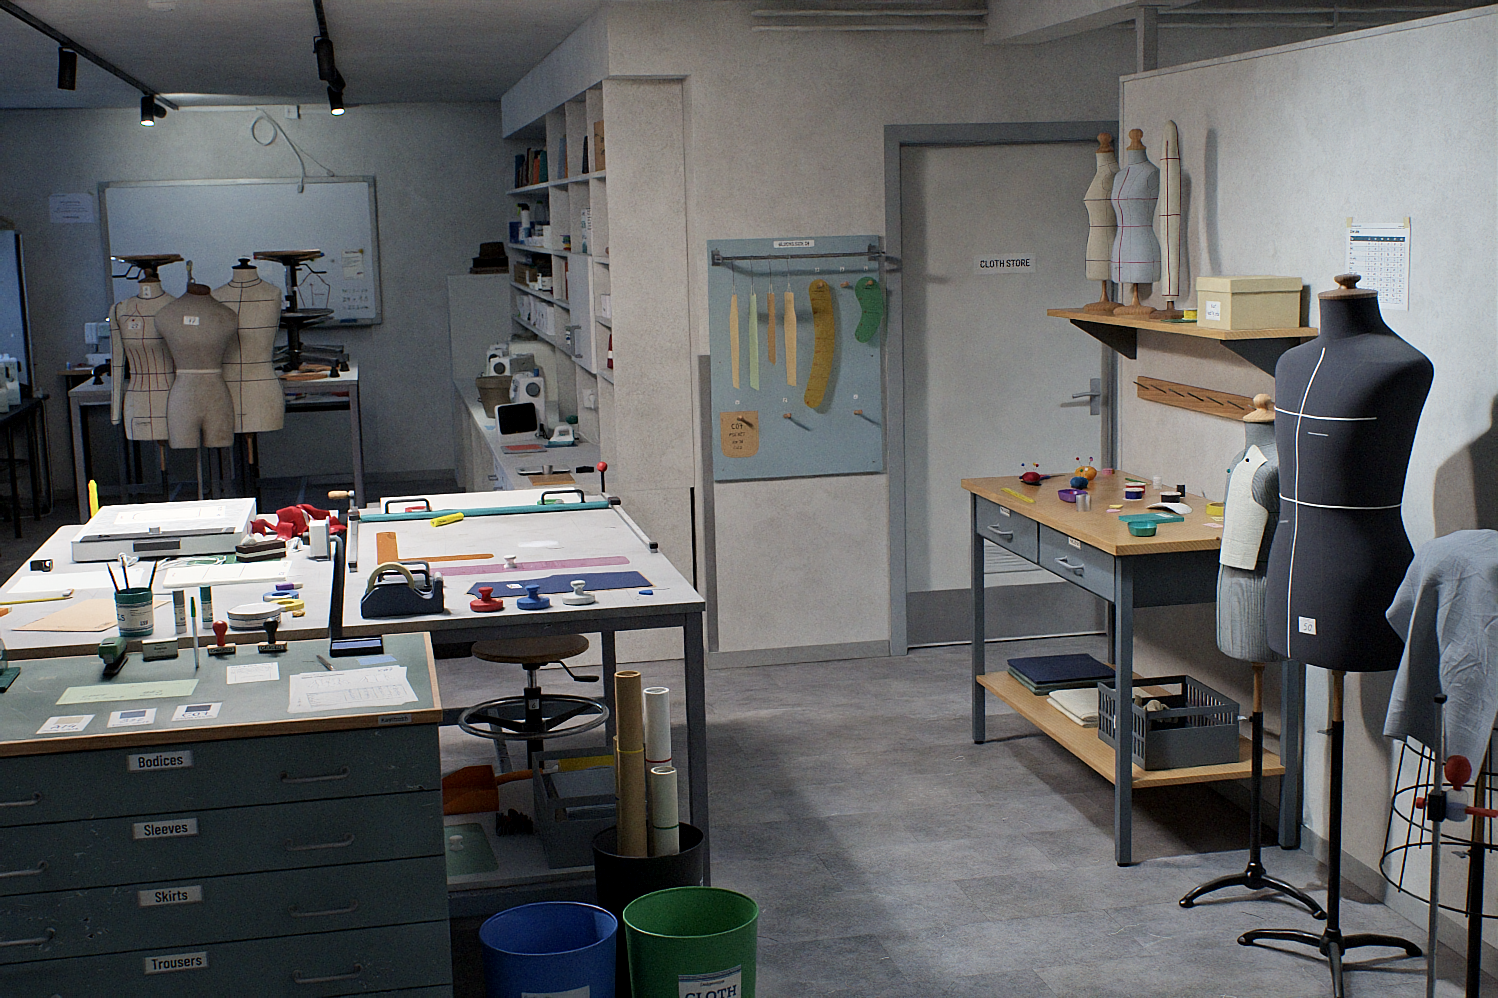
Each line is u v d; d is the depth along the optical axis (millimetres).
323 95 11567
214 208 12347
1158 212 5844
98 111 12124
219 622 3898
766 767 6035
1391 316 4547
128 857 3361
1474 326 4208
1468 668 3657
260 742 3378
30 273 12206
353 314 12633
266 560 4857
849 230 7194
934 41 7150
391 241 12629
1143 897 4822
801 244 7145
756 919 3703
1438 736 3346
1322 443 4042
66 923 3356
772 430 7233
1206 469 5613
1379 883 4748
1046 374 7531
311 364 10467
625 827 3989
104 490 12217
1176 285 5416
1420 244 4404
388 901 3472
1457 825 4393
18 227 12148
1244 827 5337
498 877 4276
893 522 7397
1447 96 4260
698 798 4287
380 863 3457
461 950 4594
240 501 5508
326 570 4709
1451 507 4341
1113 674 5957
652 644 7491
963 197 7349
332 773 3414
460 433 12436
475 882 4255
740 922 3830
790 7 7018
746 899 3813
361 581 4552
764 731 6453
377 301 12648
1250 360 4977
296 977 3430
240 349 9013
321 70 7517
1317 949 4459
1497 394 4137
